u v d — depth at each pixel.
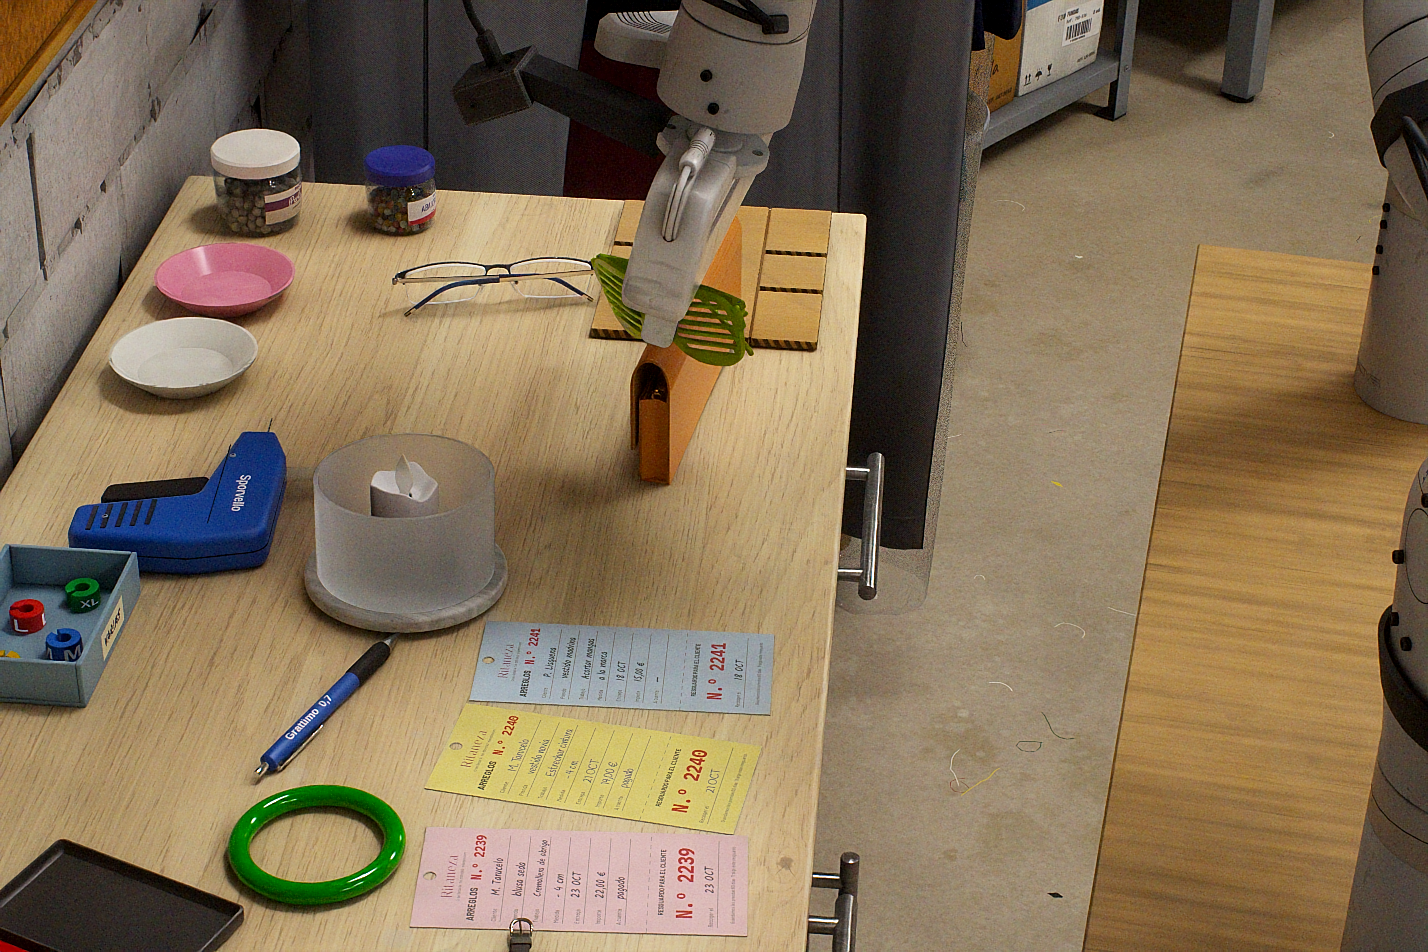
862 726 2.896
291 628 1.487
